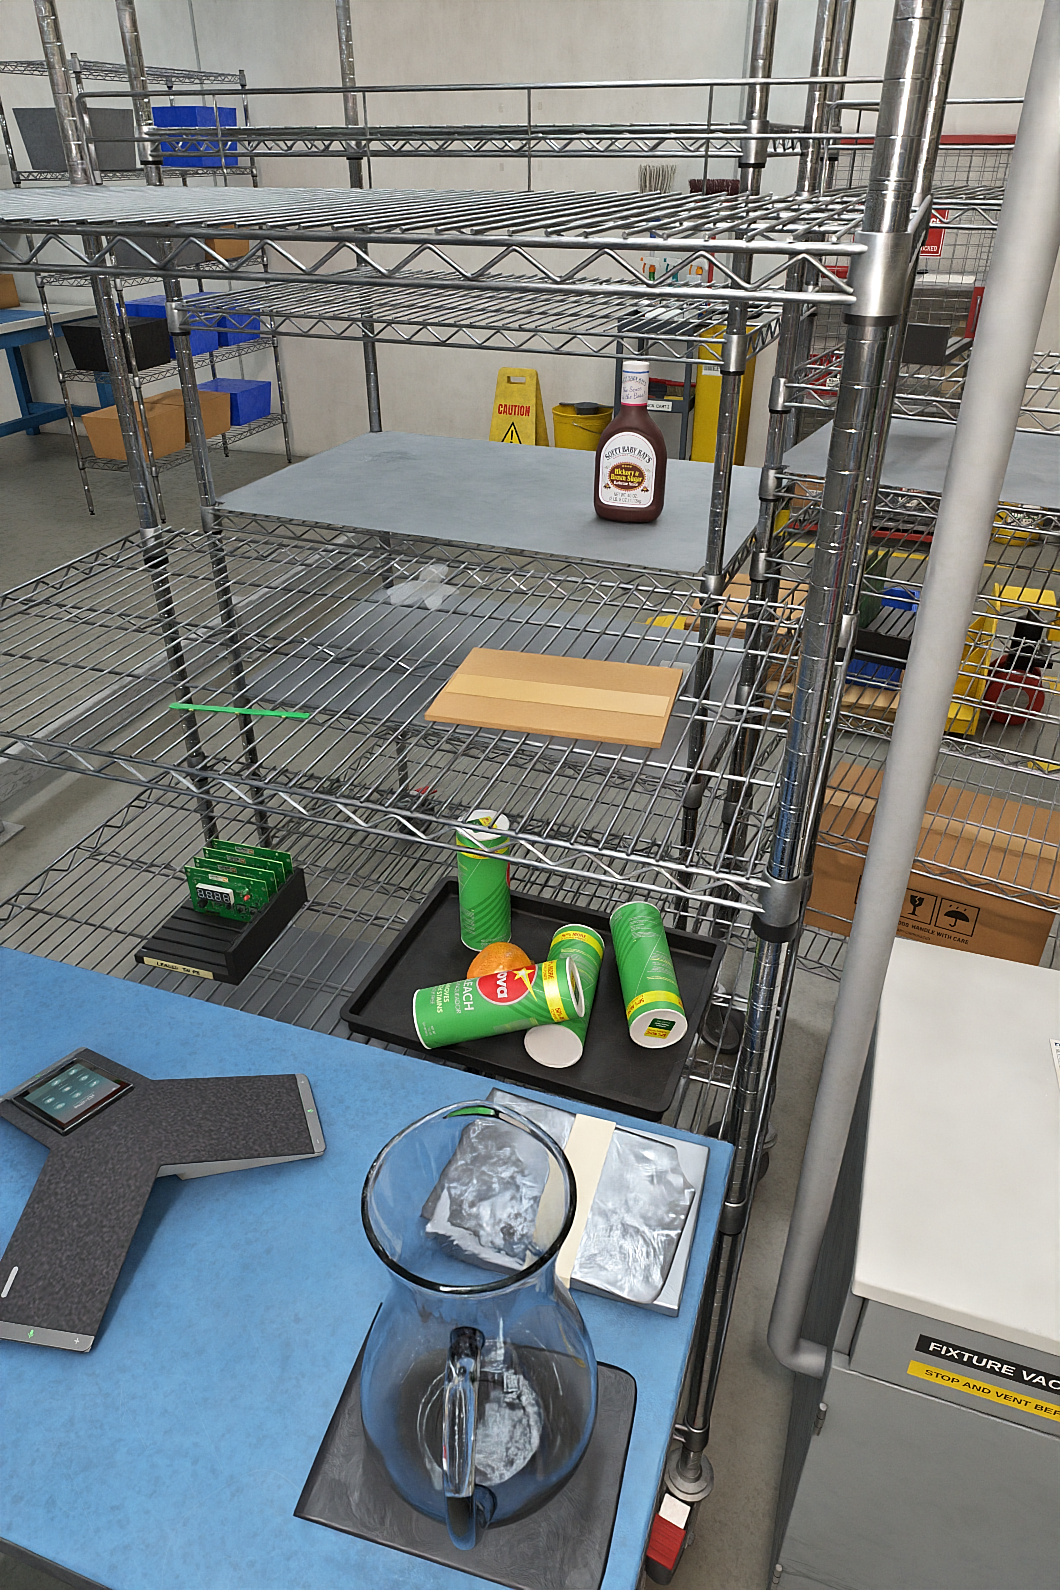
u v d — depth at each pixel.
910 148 0.558
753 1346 1.620
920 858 1.707
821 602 0.696
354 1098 0.941
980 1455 0.990
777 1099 2.038
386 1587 0.622
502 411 5.418
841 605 0.699
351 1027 1.224
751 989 0.892
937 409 4.496
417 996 1.148
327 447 6.157
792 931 0.842
